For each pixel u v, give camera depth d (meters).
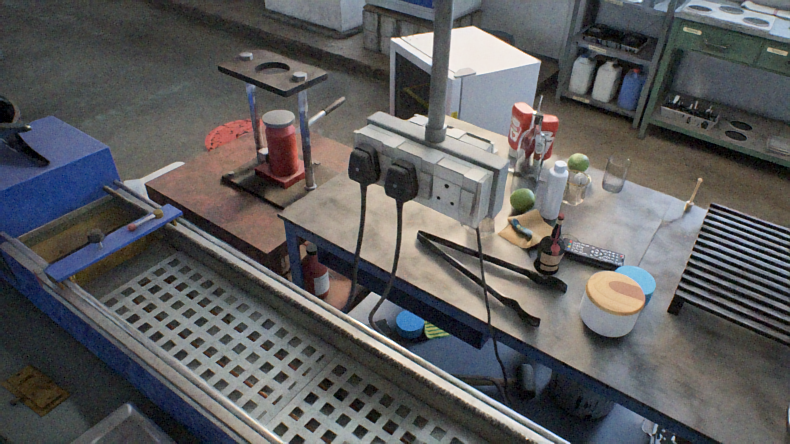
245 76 1.537
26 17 4.557
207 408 0.929
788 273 1.263
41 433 1.087
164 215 1.275
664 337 1.155
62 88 3.566
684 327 1.182
